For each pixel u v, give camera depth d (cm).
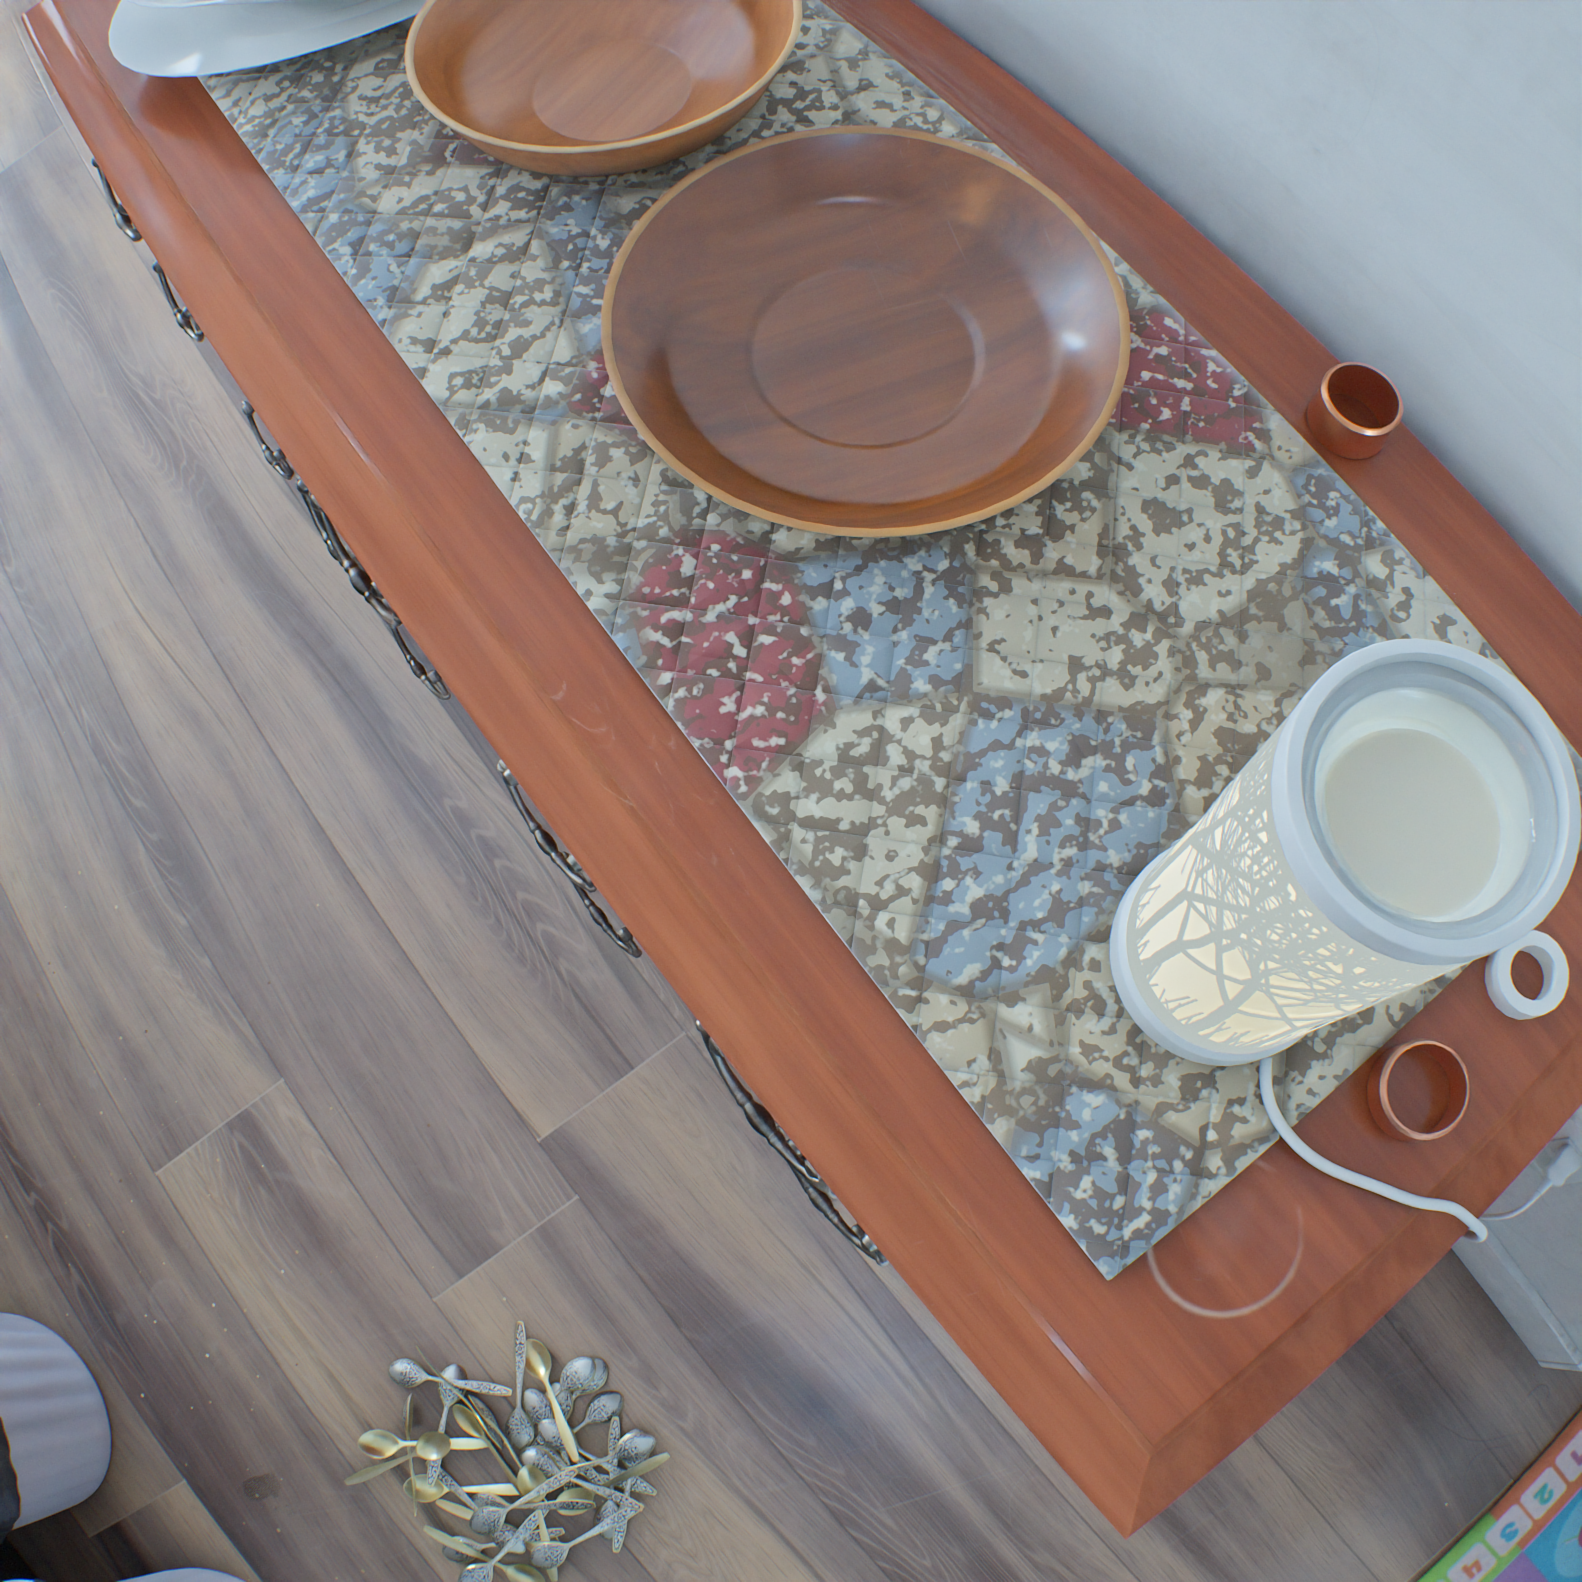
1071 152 71.1
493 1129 134.8
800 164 65.7
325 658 151.4
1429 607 61.4
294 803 145.9
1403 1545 118.8
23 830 144.9
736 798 58.5
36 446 162.0
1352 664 35.9
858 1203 55.1
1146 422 64.6
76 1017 138.0
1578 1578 113.3
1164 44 64.0
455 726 148.7
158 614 153.5
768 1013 56.9
